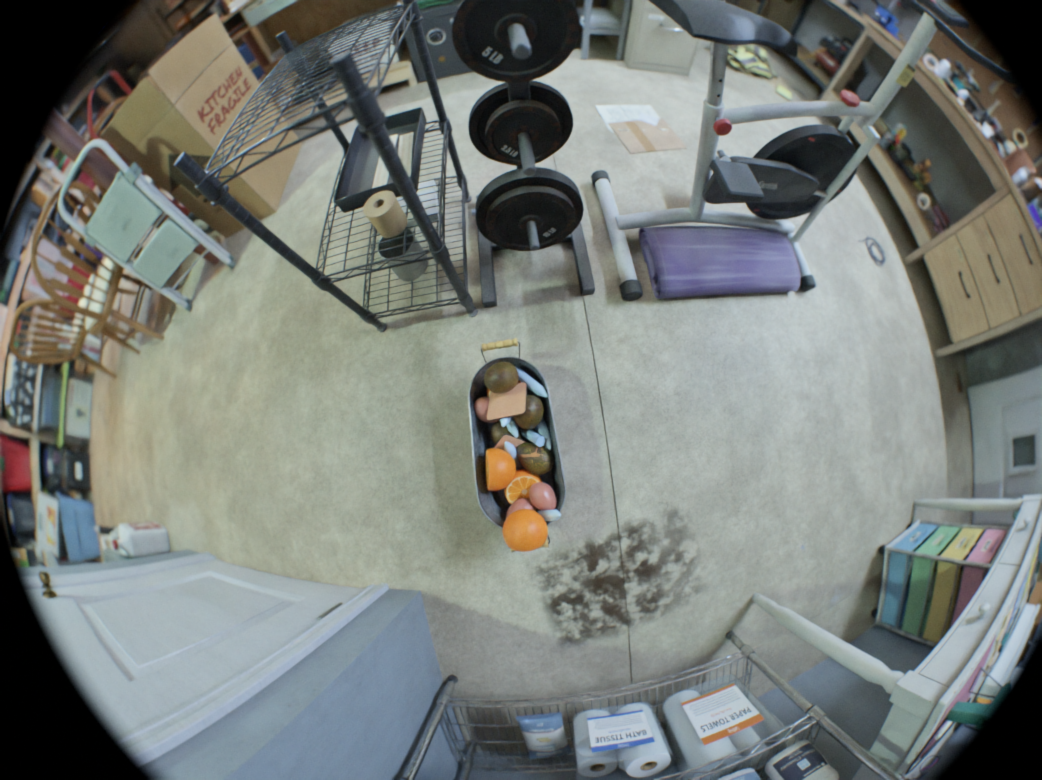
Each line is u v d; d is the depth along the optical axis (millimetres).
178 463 841
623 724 497
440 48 1037
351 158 637
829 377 885
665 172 1050
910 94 630
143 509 781
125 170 314
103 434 857
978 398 746
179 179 613
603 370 900
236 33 454
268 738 145
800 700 342
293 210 1061
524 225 772
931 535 599
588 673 720
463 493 838
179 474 832
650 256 942
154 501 796
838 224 1025
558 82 1185
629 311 934
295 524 812
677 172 1051
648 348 911
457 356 913
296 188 1091
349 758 242
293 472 846
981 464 682
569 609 768
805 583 746
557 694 704
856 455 826
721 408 873
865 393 870
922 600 441
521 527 630
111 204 336
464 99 1166
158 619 253
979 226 437
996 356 625
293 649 370
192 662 204
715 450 849
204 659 232
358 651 438
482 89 1182
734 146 1099
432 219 862
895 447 821
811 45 1190
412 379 902
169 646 201
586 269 924
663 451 853
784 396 876
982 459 679
